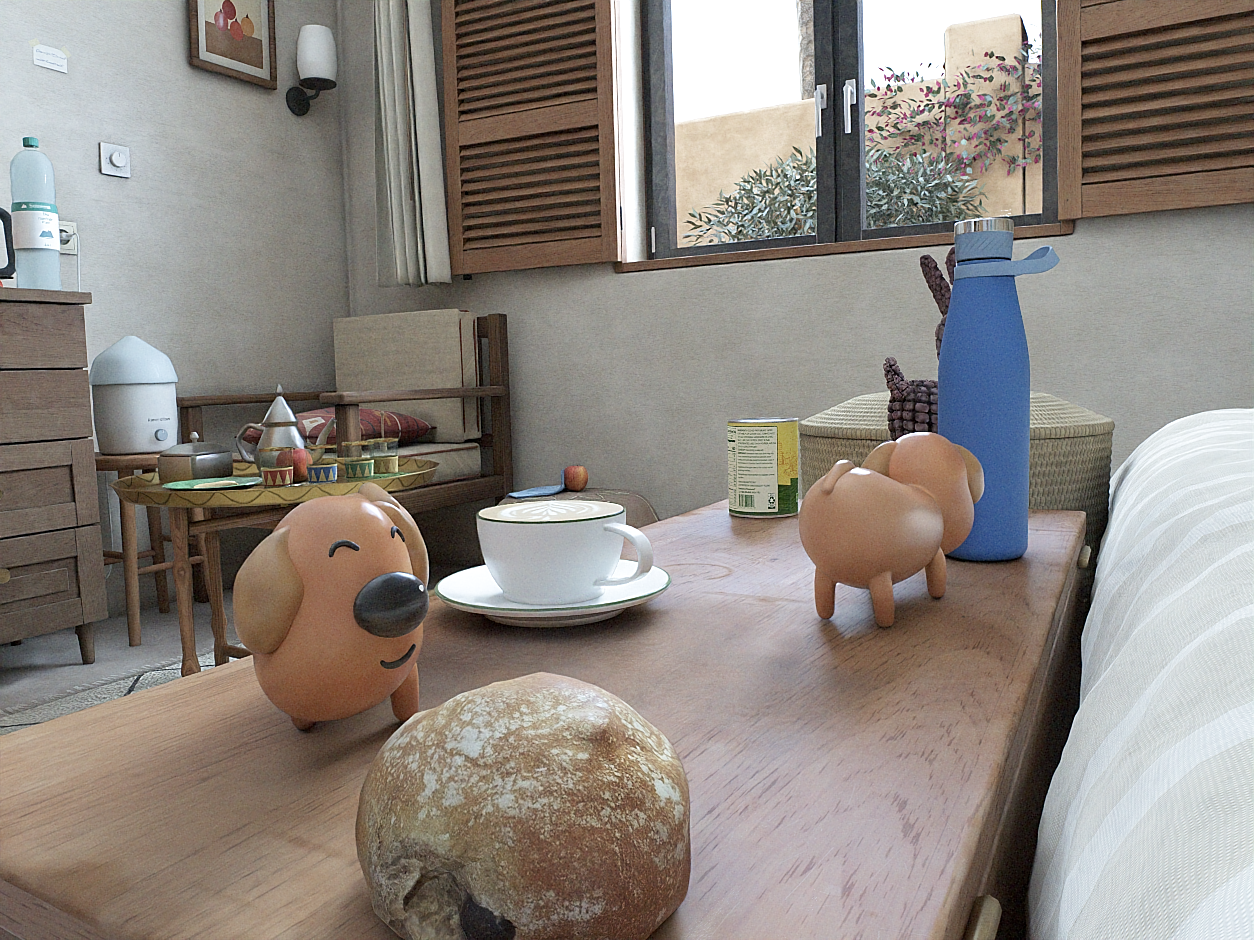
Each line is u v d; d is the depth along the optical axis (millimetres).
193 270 2607
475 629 565
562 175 2634
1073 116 1984
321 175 3012
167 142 2520
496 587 627
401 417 2633
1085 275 2035
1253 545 355
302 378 2968
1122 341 2012
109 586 2408
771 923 252
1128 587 502
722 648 512
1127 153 1945
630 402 2644
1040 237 2080
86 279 2333
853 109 2439
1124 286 1999
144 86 2452
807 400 2385
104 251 2373
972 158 4812
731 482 986
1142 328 1989
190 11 2538
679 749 374
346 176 3099
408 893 239
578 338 2709
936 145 4912
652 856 238
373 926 255
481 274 2861
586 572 570
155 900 269
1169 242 1947
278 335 2879
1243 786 188
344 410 2205
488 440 2788
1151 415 1997
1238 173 1820
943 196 4678
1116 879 205
